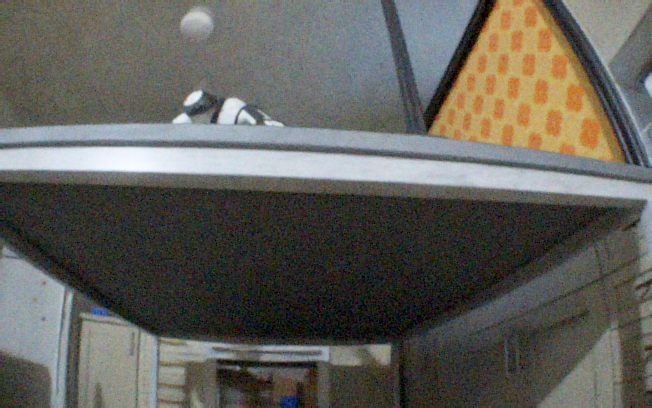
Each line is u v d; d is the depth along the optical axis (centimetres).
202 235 67.4
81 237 69.4
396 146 45.3
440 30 212.2
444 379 174.8
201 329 171.3
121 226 64.1
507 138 107.9
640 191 49.8
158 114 278.6
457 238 70.4
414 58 234.6
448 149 46.1
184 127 43.3
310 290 101.5
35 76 223.7
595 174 49.1
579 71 72.7
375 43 224.5
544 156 48.0
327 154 44.9
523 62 96.6
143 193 53.3
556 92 82.7
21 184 49.7
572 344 88.9
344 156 45.0
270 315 133.6
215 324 155.6
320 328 161.0
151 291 106.9
